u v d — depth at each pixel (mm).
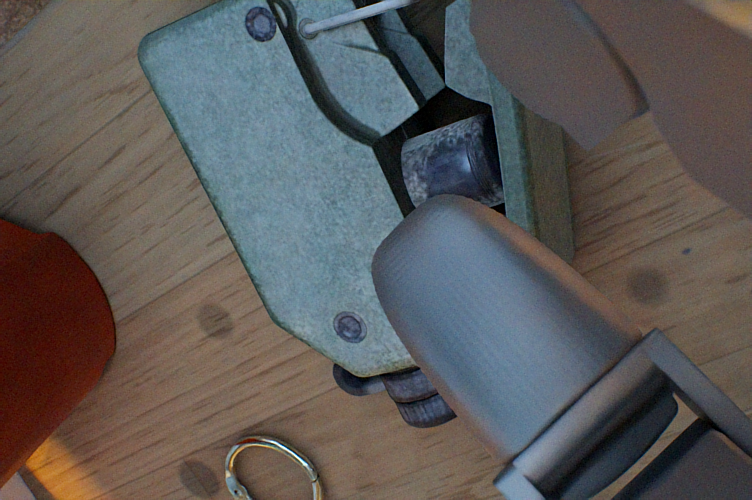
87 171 259
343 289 204
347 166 191
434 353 116
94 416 299
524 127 176
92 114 251
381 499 270
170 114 201
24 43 249
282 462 278
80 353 262
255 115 194
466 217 120
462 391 114
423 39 200
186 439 288
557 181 198
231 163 201
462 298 116
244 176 201
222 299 260
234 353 267
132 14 234
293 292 209
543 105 80
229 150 200
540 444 111
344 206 195
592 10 51
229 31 188
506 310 114
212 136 200
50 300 255
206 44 191
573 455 112
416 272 119
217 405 278
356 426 262
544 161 189
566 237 206
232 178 202
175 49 194
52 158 262
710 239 205
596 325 112
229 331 264
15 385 237
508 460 113
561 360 111
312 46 189
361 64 187
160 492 302
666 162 201
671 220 206
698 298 211
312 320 210
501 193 191
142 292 270
